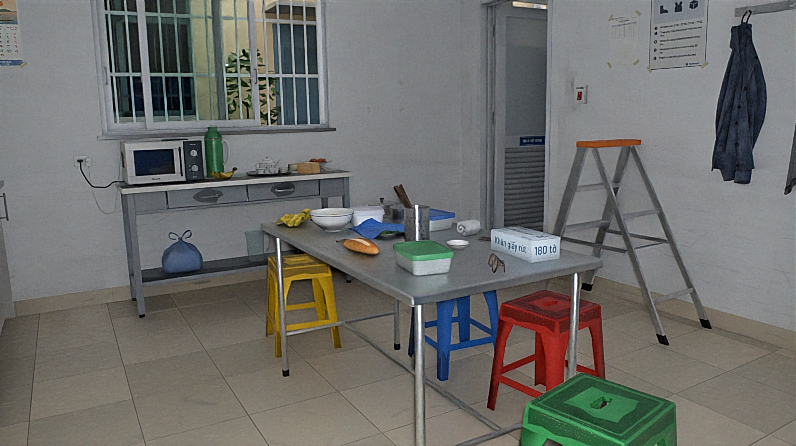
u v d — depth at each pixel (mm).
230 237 4215
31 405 2441
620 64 3572
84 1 3540
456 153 5095
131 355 2973
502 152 4919
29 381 2673
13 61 3399
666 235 3323
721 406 2325
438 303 2641
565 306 2236
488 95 4812
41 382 2663
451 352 2951
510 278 1667
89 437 2189
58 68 3524
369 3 4488
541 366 2554
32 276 3615
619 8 3531
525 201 5125
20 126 3468
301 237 2283
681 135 3267
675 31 3225
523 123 4989
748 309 3028
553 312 2172
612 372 2673
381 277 1693
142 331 3316
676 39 3225
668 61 3285
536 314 2160
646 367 2714
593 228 3902
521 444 1508
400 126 4780
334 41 4392
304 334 3237
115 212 3807
